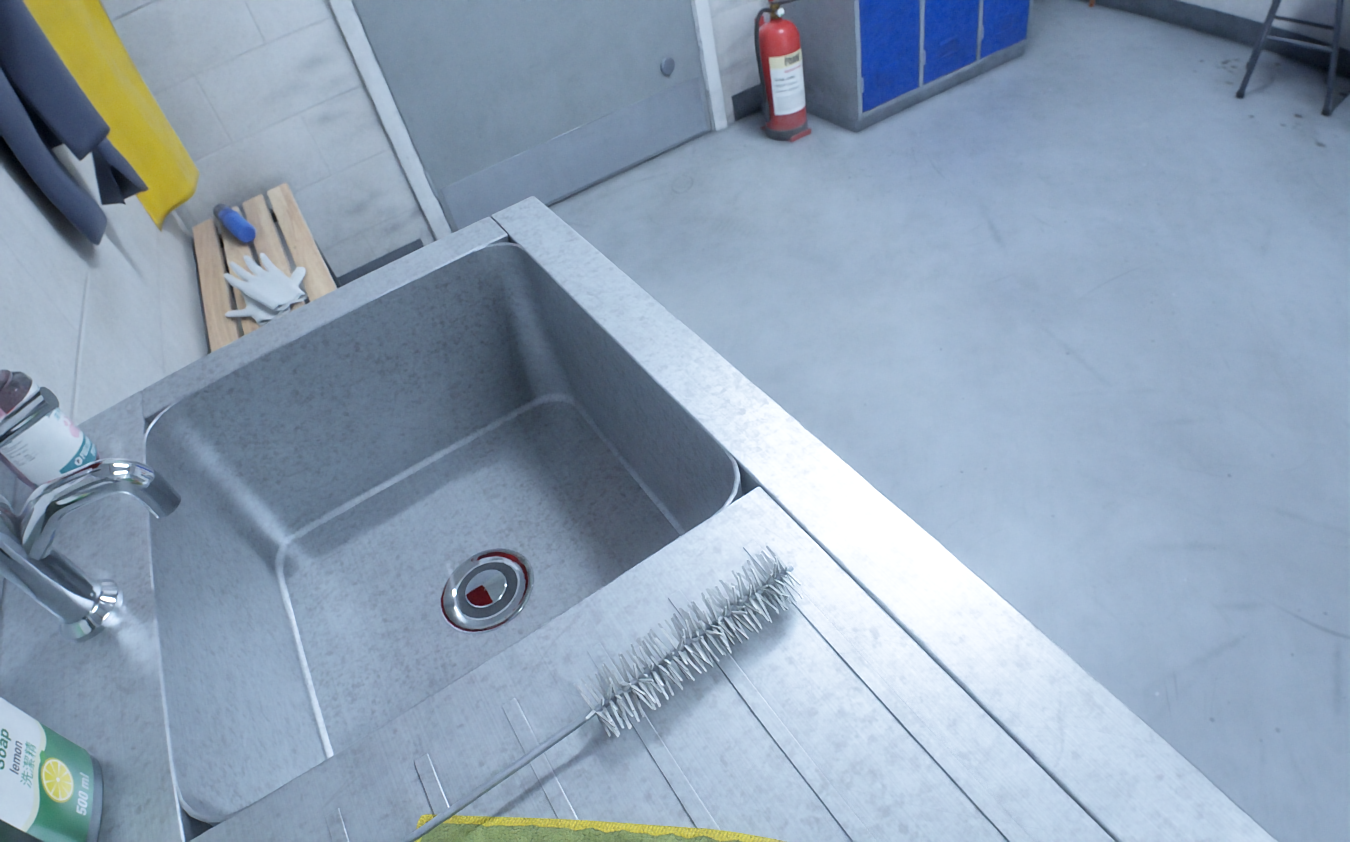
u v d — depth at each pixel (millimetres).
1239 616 1166
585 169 2559
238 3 1752
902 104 2604
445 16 2051
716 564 405
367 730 580
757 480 441
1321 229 1799
